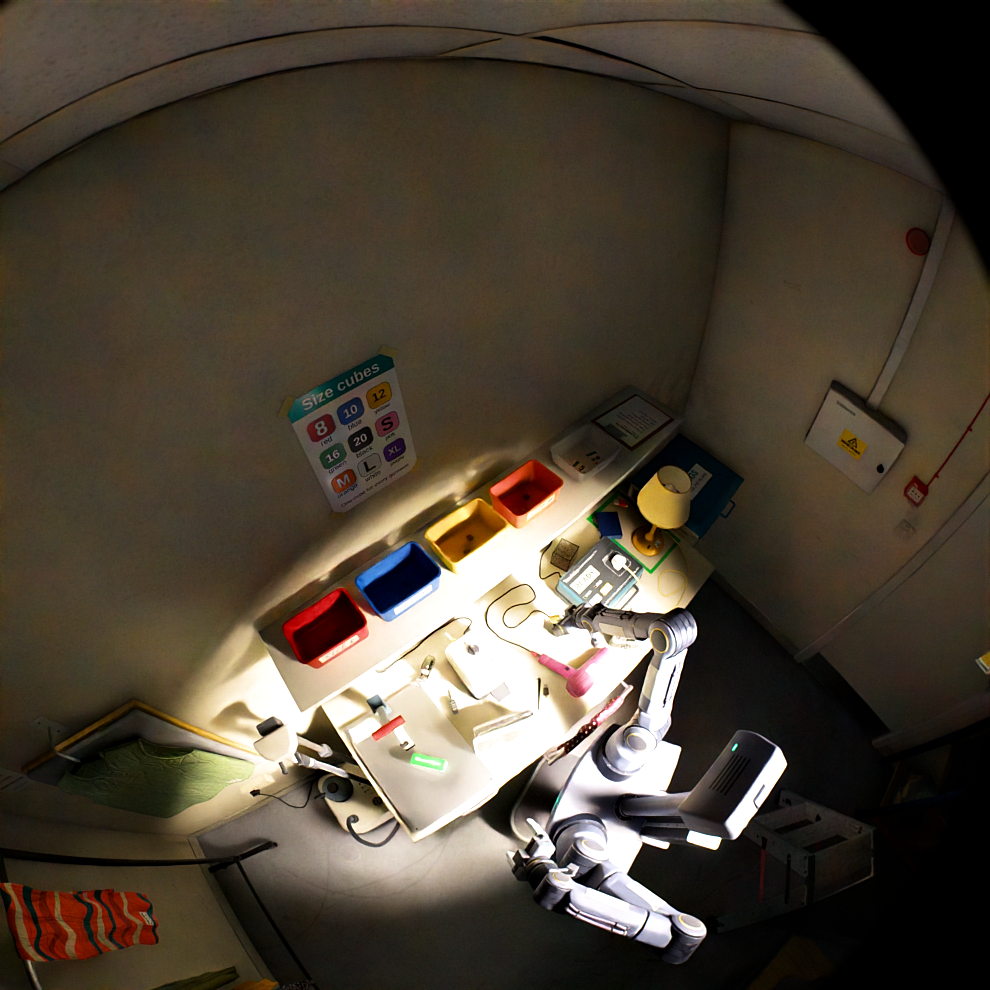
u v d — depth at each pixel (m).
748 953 0.723
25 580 0.538
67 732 0.784
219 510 0.717
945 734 0.601
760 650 1.794
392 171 0.499
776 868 0.979
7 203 0.249
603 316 0.989
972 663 0.502
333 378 0.688
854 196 0.508
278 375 0.631
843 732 1.254
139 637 0.768
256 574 0.862
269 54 0.238
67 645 0.661
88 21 0.069
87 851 1.012
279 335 0.589
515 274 0.751
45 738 0.746
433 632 1.471
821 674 1.484
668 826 0.689
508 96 0.471
